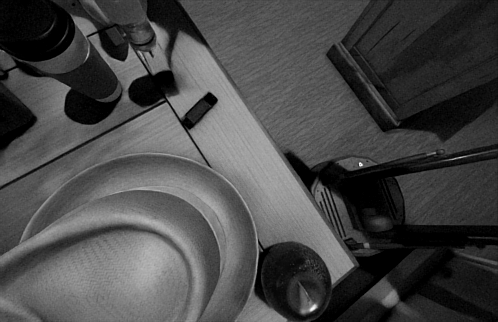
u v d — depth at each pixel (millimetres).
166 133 254
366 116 1199
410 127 1219
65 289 125
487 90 1328
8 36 145
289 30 1239
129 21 161
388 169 679
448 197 1170
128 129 249
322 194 831
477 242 524
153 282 133
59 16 154
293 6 1271
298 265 172
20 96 242
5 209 221
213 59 276
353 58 1118
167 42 273
